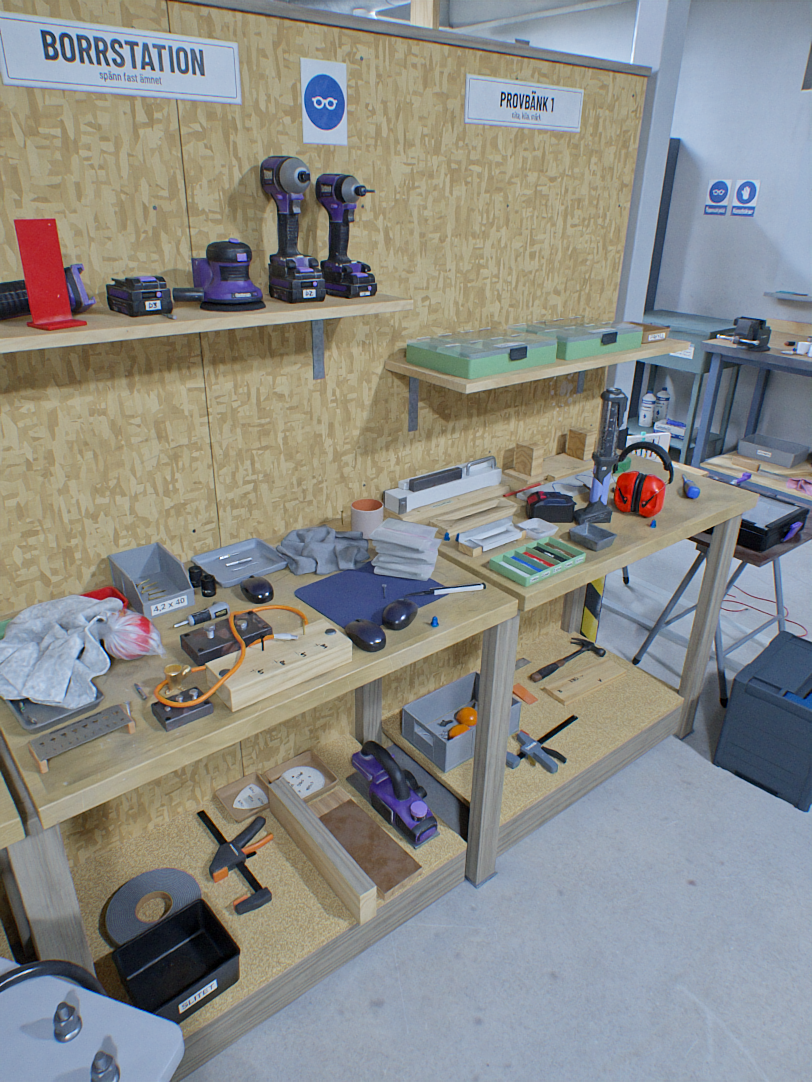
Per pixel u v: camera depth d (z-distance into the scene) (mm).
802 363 3755
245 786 2049
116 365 1453
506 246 1977
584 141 2021
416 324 1880
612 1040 1615
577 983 1729
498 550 1783
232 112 1423
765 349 3918
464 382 1664
